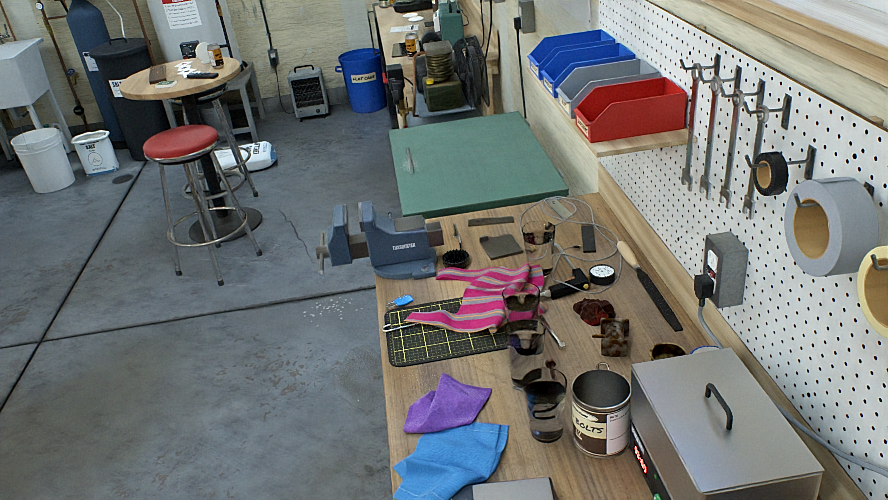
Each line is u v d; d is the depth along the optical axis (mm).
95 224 4521
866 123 899
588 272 1792
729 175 1194
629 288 1715
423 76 3145
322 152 5130
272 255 3932
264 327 3356
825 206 898
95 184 5087
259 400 2920
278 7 5581
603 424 1237
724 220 1337
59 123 5624
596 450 1273
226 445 2721
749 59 1156
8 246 4390
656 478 1143
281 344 3228
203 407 2921
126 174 5177
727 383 1133
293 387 2966
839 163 966
